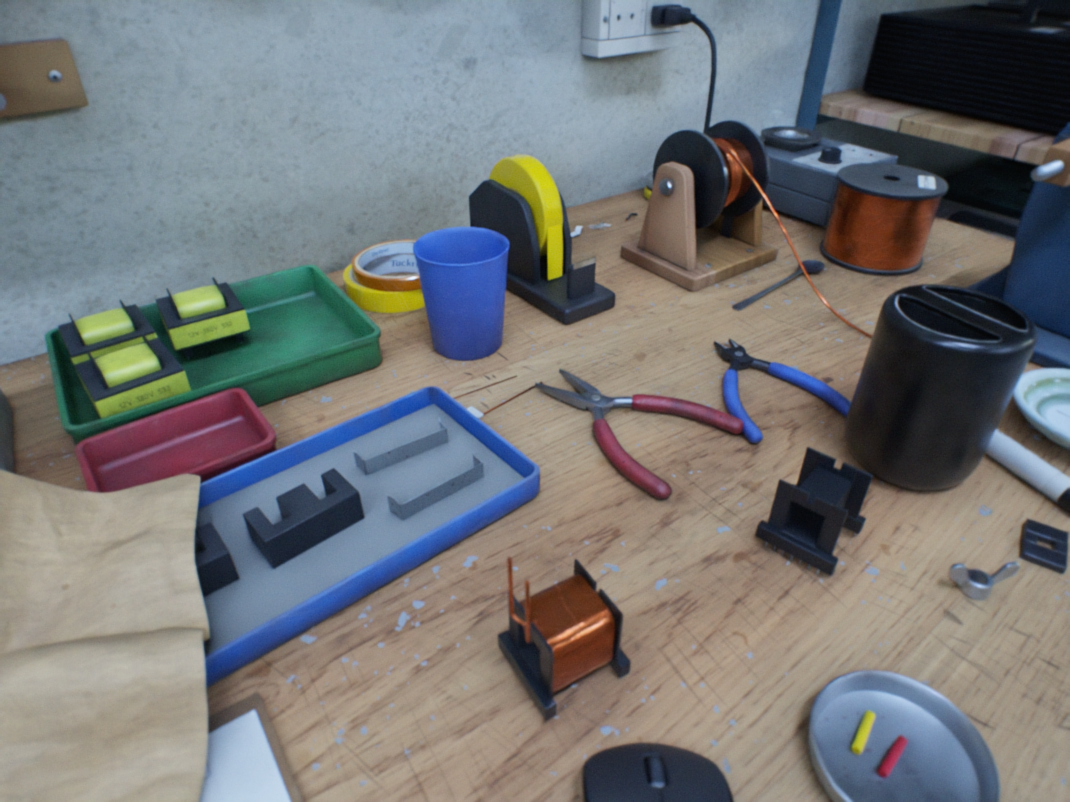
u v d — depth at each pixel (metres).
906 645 0.333
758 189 0.605
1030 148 0.792
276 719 0.303
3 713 0.246
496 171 0.623
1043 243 0.537
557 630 0.290
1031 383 0.485
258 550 0.374
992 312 0.406
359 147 0.642
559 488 0.424
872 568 0.372
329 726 0.300
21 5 0.456
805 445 0.458
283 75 0.574
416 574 0.370
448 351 0.540
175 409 0.449
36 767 0.251
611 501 0.415
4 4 0.450
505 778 0.282
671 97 0.848
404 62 0.630
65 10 0.471
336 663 0.326
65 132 0.503
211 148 0.567
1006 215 1.160
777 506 0.370
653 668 0.324
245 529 0.387
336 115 0.616
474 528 0.388
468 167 0.722
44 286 0.540
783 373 0.516
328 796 0.276
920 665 0.324
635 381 0.520
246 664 0.323
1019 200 1.183
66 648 0.265
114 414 0.445
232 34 0.538
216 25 0.529
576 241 0.738
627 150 0.845
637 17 0.723
